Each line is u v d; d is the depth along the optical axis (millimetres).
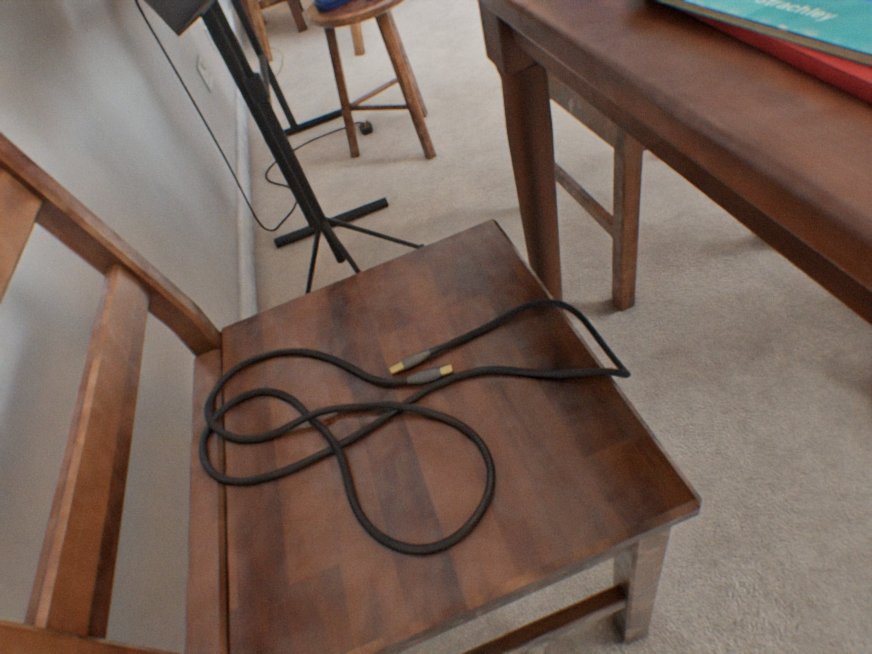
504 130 1733
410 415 525
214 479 530
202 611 444
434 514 451
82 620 327
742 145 220
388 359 581
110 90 1065
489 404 511
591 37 321
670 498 415
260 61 1815
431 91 2061
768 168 209
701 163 246
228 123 1996
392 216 1559
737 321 1037
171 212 1132
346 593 425
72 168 818
